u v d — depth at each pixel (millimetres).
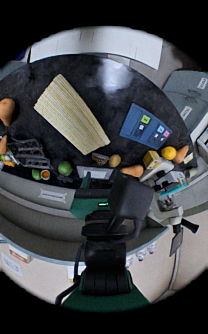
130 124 167
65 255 120
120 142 226
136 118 150
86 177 172
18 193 256
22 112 84
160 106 107
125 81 75
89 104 125
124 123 164
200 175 322
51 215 298
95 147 231
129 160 307
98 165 335
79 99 107
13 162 218
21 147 188
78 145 221
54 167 336
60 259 89
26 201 254
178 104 230
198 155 349
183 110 210
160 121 140
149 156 246
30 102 74
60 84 65
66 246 187
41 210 275
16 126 107
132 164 333
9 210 157
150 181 368
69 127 165
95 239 54
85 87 89
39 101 81
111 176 434
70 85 76
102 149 252
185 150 188
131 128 177
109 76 68
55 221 288
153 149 245
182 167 369
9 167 275
